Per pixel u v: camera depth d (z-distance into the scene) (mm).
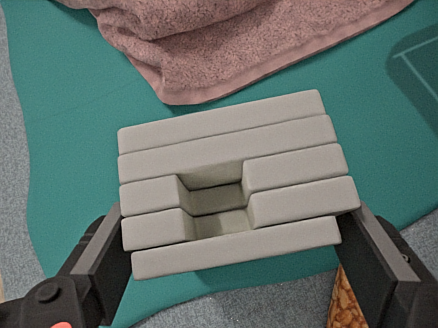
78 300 68
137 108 214
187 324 172
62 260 187
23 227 199
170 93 200
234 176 110
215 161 92
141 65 219
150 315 175
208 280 176
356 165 187
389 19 215
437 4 213
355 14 214
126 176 94
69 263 85
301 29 214
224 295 174
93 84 226
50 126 216
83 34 240
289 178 88
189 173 96
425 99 196
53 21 248
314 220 83
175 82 197
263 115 97
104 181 200
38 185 204
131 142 99
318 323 165
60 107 220
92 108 220
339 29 212
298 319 167
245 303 172
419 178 181
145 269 83
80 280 77
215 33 223
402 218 175
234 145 93
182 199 94
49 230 192
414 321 59
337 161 88
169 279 177
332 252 174
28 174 210
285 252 82
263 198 86
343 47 213
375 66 206
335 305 155
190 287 175
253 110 98
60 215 194
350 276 94
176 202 89
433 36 206
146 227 87
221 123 98
